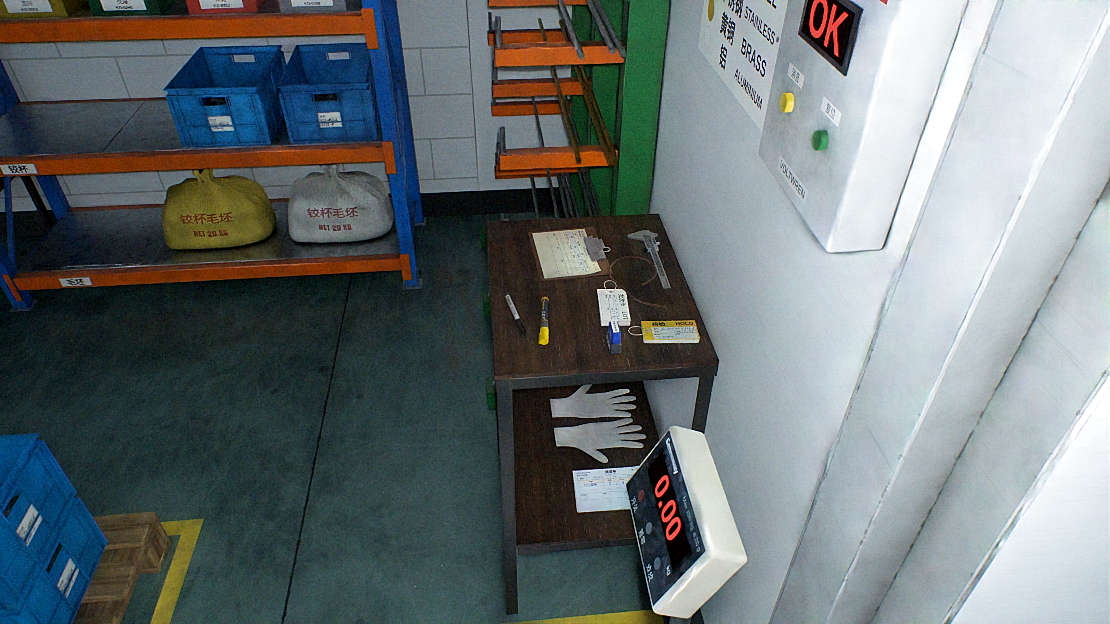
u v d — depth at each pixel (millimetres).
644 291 1597
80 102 2943
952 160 504
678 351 1443
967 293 496
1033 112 428
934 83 733
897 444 595
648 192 2035
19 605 1567
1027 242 568
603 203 2622
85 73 2923
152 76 2955
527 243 1745
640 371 1419
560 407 2088
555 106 2911
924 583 807
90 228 3114
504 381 1404
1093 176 535
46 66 2892
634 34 1758
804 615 805
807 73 876
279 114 2780
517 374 1391
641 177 2004
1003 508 672
